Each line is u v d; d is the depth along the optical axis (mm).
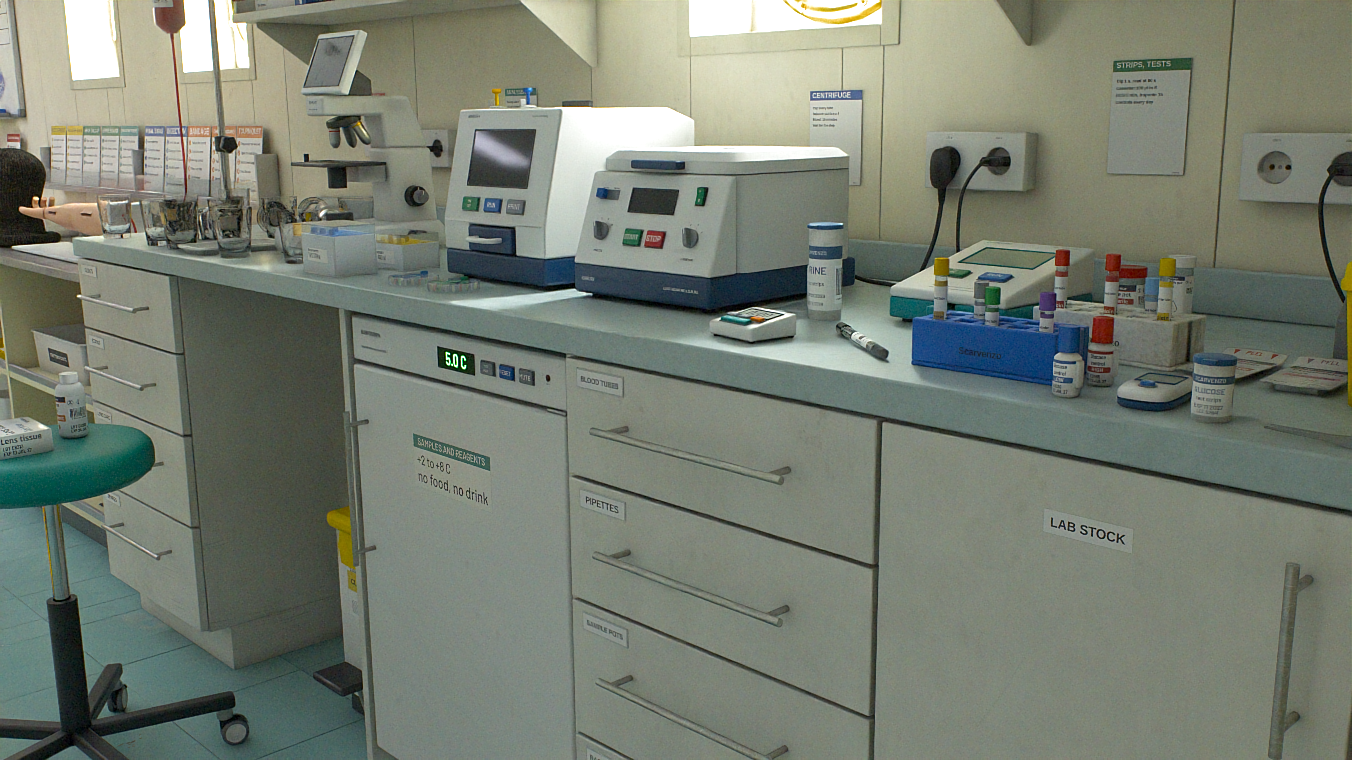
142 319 2608
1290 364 1302
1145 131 1654
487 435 1808
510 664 1853
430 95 2816
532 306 1746
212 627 2645
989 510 1189
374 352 2008
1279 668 972
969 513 1206
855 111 1984
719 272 1647
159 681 2645
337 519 2384
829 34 1997
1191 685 1070
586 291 1811
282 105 3306
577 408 1615
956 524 1219
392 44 2895
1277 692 976
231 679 2651
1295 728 1012
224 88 3529
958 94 1850
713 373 1424
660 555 1541
